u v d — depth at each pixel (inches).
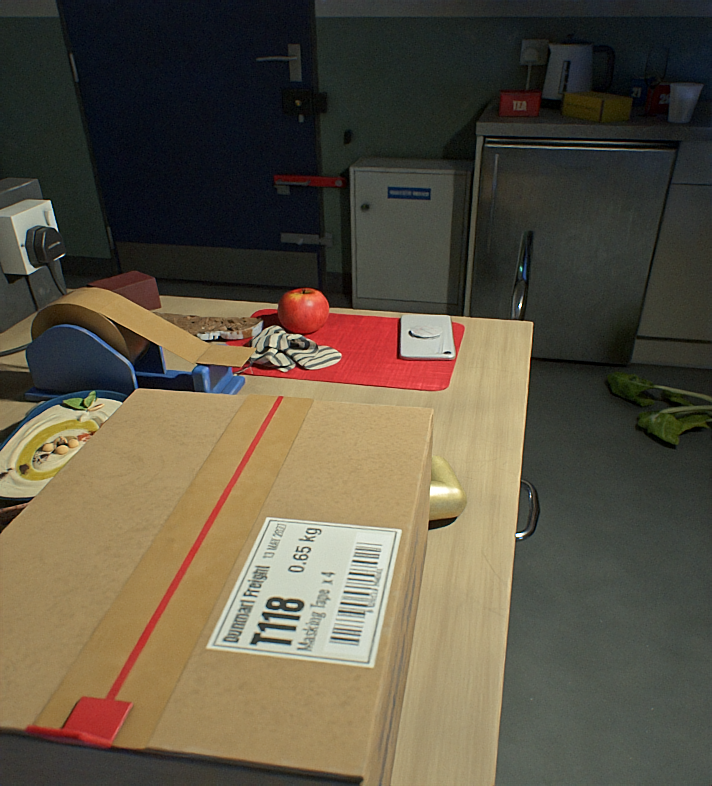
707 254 93.03
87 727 11.90
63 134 124.88
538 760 51.48
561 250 94.93
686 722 54.04
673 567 68.52
